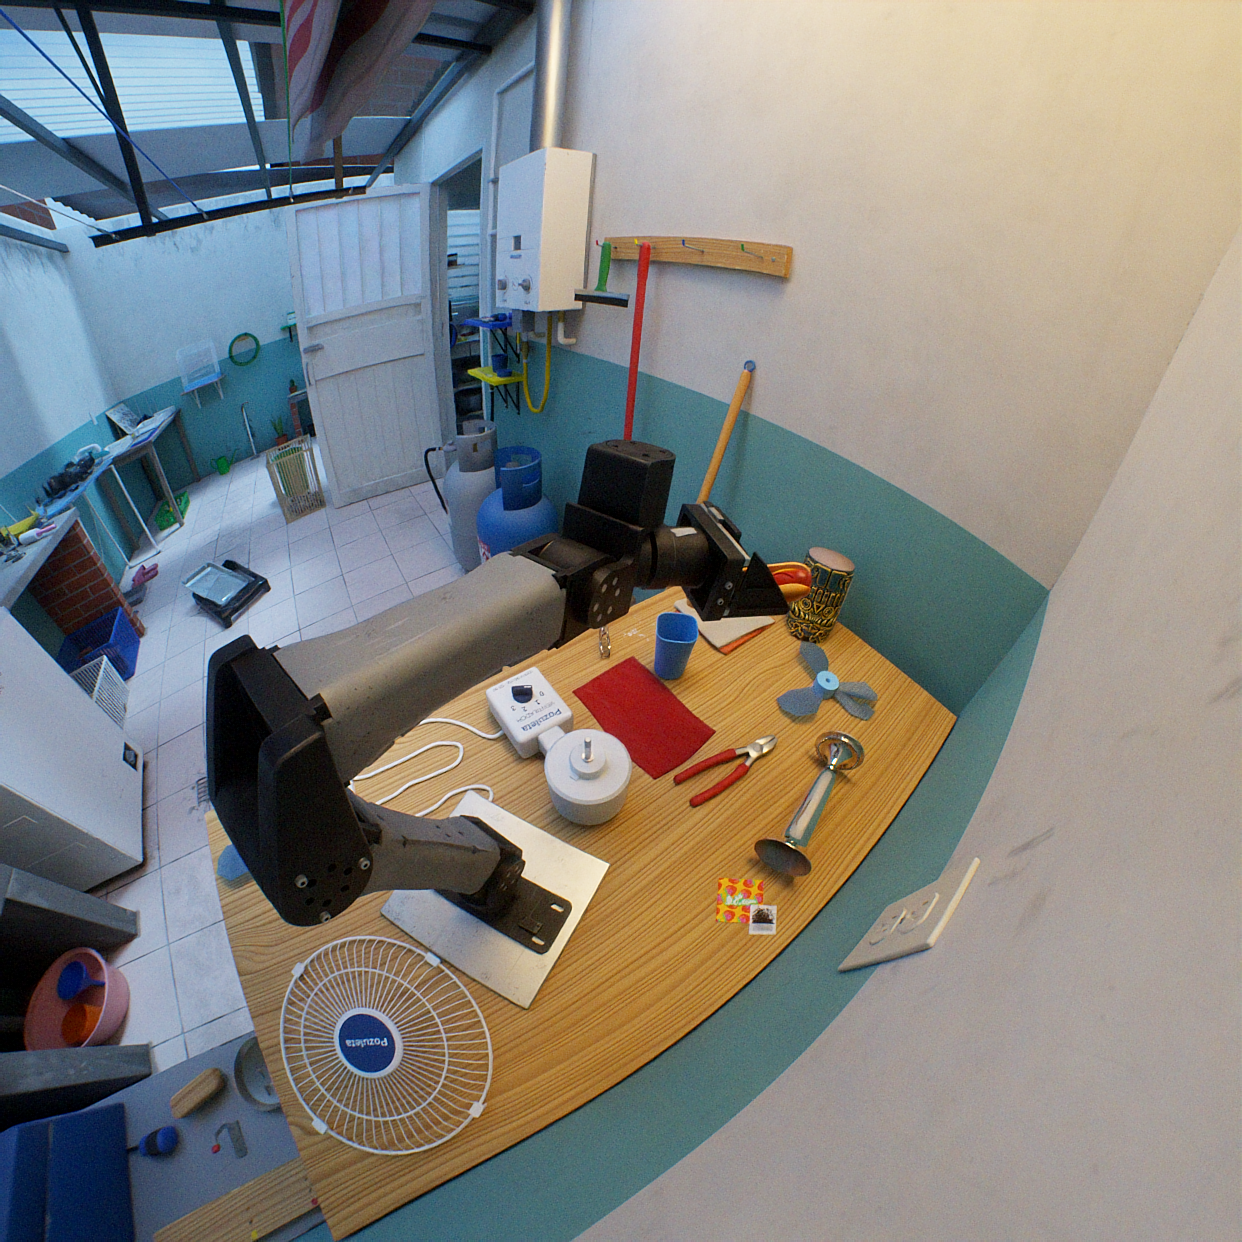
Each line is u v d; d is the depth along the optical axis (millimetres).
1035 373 428
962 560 667
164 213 1459
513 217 974
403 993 360
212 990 663
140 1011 527
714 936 458
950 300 479
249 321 2565
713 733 680
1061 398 411
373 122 1264
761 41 381
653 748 655
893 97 327
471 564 1993
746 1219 63
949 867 238
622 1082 320
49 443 1180
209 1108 239
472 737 640
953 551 676
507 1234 102
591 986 404
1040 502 507
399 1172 199
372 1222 160
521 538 1553
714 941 453
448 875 298
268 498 2699
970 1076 66
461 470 1732
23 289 861
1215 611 90
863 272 566
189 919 787
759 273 722
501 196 966
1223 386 126
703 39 436
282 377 3147
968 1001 99
